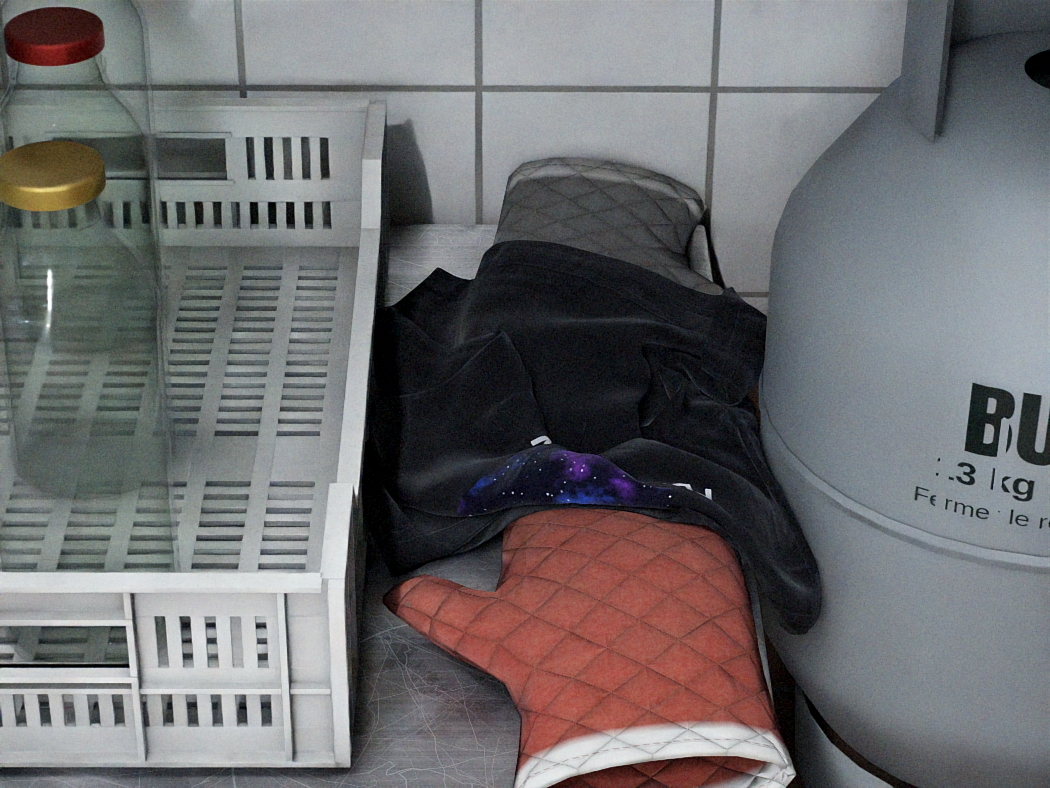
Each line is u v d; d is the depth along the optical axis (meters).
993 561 1.284
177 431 1.409
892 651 1.344
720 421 1.435
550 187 1.597
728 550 1.284
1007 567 1.285
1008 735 1.340
